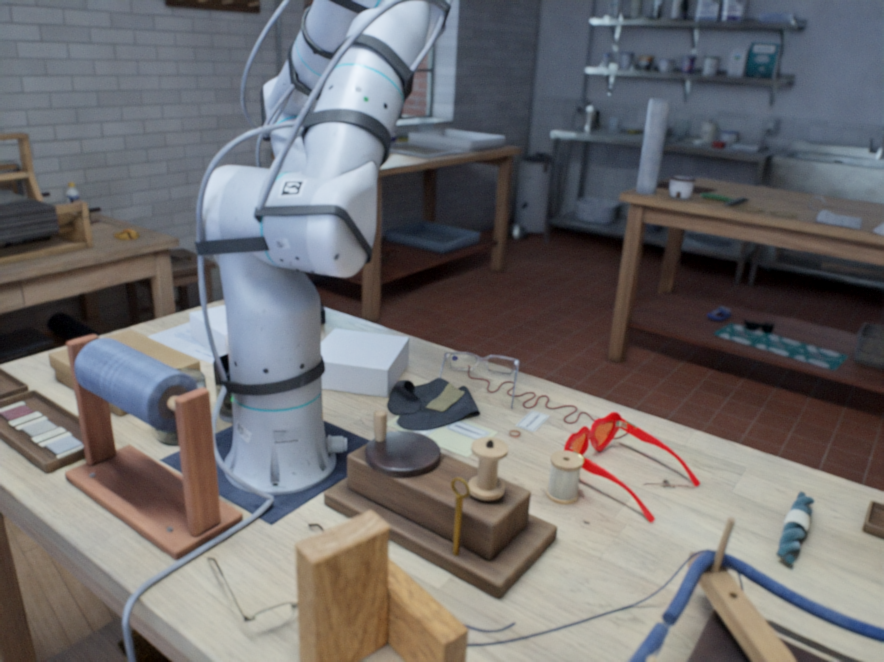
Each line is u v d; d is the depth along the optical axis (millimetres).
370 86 875
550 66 5967
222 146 3711
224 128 3692
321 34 1067
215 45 3522
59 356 1209
